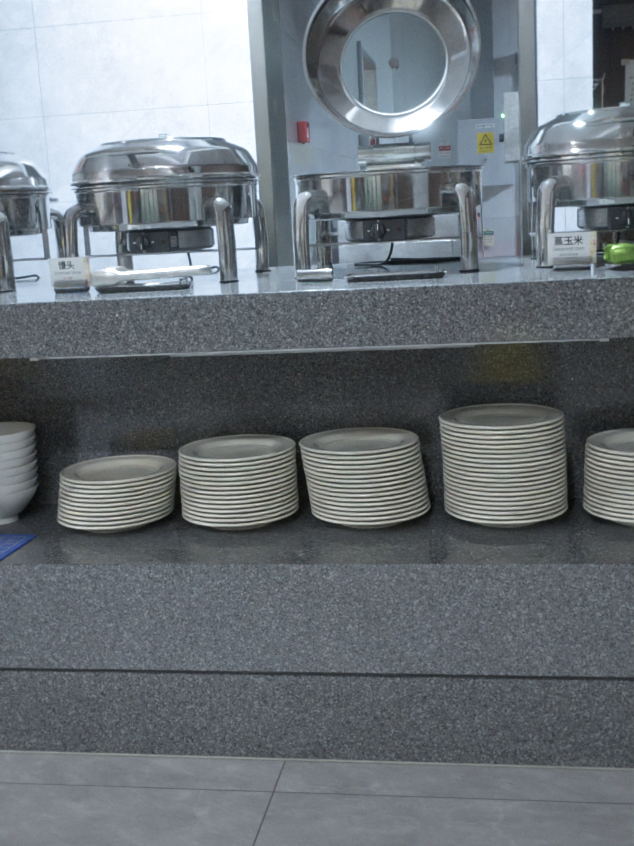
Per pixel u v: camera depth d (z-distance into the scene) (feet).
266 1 12.384
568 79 11.802
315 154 17.581
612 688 6.693
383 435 7.912
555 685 6.747
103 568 7.070
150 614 7.082
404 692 6.913
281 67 13.172
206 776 6.987
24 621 7.236
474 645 6.778
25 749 7.430
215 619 7.017
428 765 6.971
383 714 6.966
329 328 6.523
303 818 6.444
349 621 6.876
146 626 7.104
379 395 8.061
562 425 7.290
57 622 7.200
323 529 7.562
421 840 6.156
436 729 6.929
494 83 30.668
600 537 7.050
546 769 6.843
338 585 6.839
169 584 7.019
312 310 6.518
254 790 6.786
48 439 8.544
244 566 6.913
